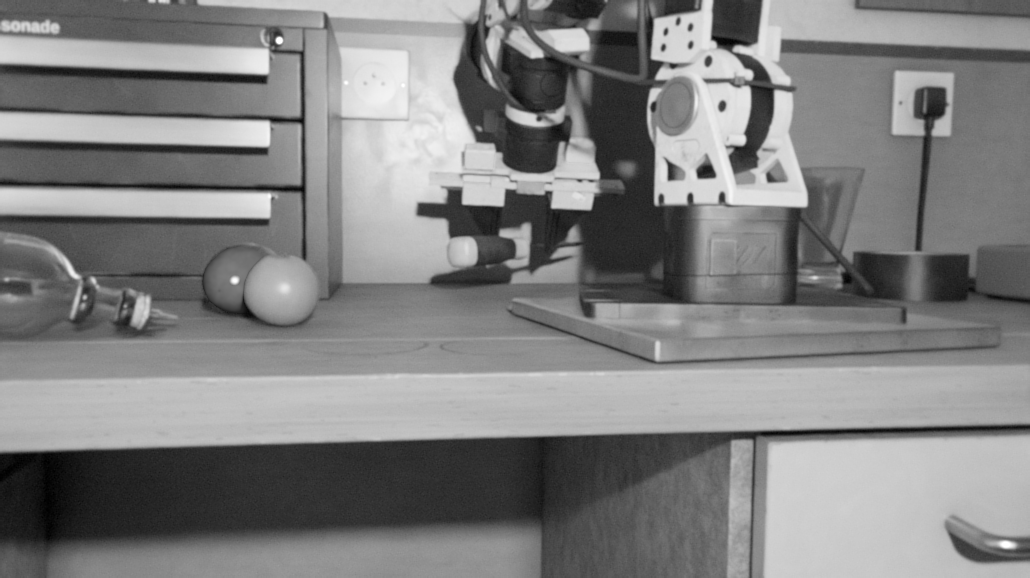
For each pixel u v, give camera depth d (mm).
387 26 997
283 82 768
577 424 427
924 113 1077
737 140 563
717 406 438
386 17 996
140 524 997
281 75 768
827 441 458
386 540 1044
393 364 439
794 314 538
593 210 1052
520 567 1073
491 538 1064
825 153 1094
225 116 765
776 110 577
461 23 1010
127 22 744
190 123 727
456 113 1017
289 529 1024
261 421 403
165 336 533
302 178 779
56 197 715
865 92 1096
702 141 565
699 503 522
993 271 884
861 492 463
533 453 1064
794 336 476
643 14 611
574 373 425
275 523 1021
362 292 878
